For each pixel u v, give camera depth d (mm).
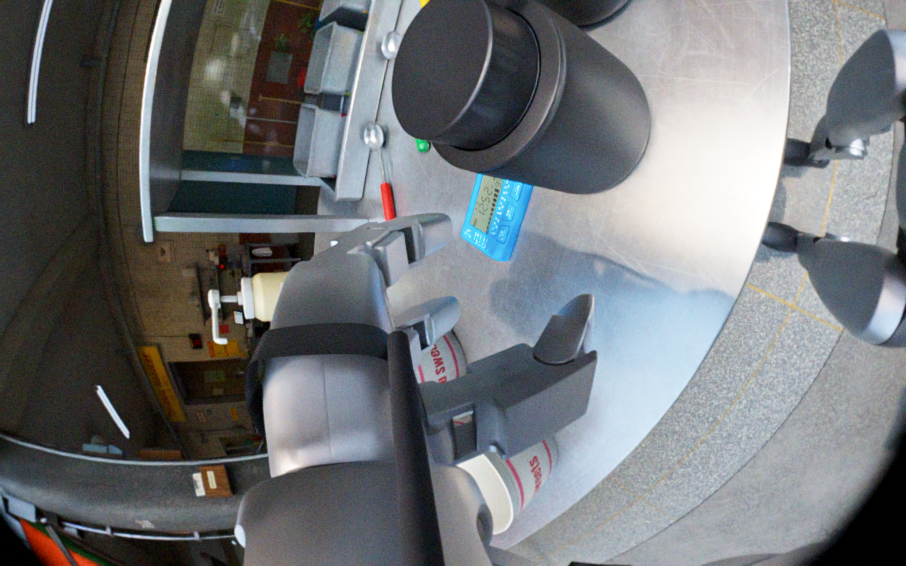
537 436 70
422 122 117
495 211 248
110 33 1975
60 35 1250
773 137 95
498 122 108
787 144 439
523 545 908
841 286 108
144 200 261
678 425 600
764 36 90
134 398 2824
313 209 3700
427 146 339
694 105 135
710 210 128
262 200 4242
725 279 116
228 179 532
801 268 396
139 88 2664
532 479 152
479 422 68
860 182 237
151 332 3386
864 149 137
